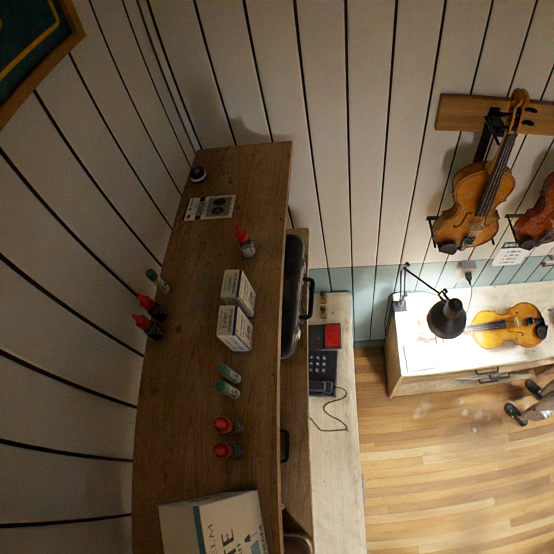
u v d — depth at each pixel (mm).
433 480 1872
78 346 386
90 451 361
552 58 664
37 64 279
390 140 874
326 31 613
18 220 287
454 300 1152
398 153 914
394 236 1247
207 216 686
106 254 475
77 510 293
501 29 613
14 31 225
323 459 1190
